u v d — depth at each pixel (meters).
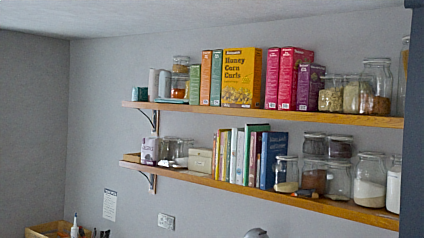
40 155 3.266
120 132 2.977
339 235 1.926
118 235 2.981
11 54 3.072
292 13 1.963
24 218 3.211
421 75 1.394
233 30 2.320
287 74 1.871
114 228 3.011
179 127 2.593
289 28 2.092
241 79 2.036
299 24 2.056
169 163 2.380
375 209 1.714
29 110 3.185
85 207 3.247
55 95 3.326
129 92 2.912
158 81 2.558
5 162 3.084
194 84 2.242
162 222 2.676
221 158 2.130
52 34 3.125
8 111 3.077
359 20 1.869
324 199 1.831
